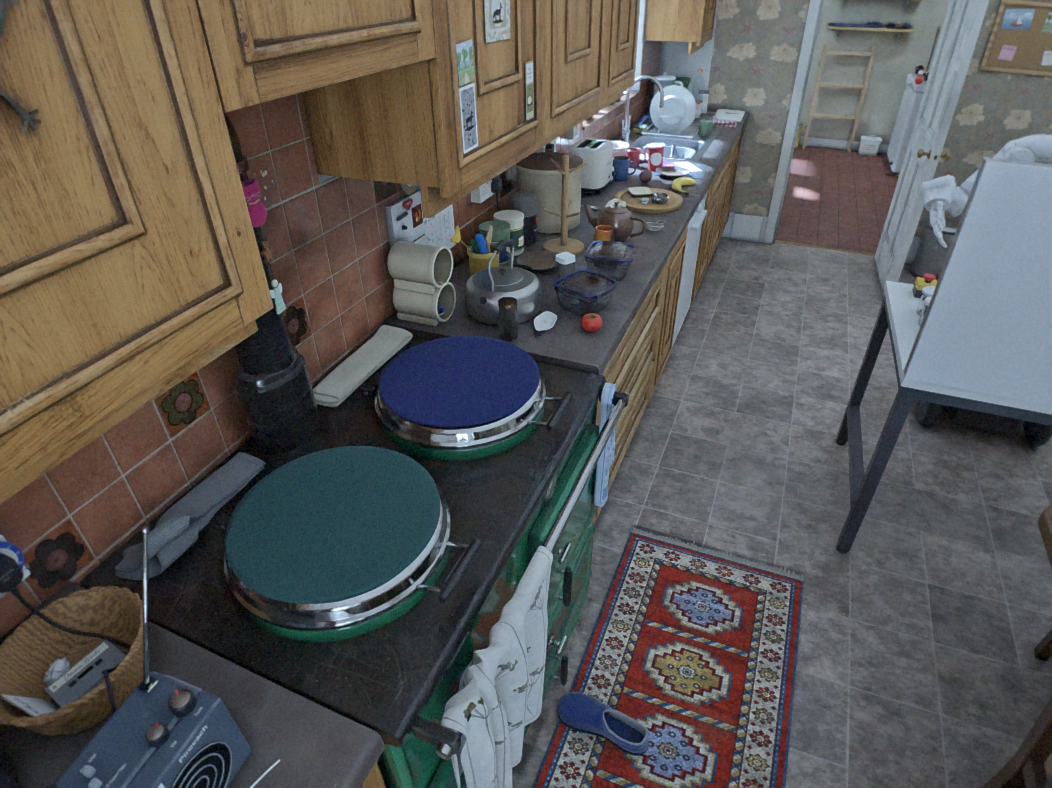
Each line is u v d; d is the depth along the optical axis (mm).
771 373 3202
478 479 1282
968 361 1687
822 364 3264
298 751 823
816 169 6274
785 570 2168
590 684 1841
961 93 3685
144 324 730
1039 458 2620
